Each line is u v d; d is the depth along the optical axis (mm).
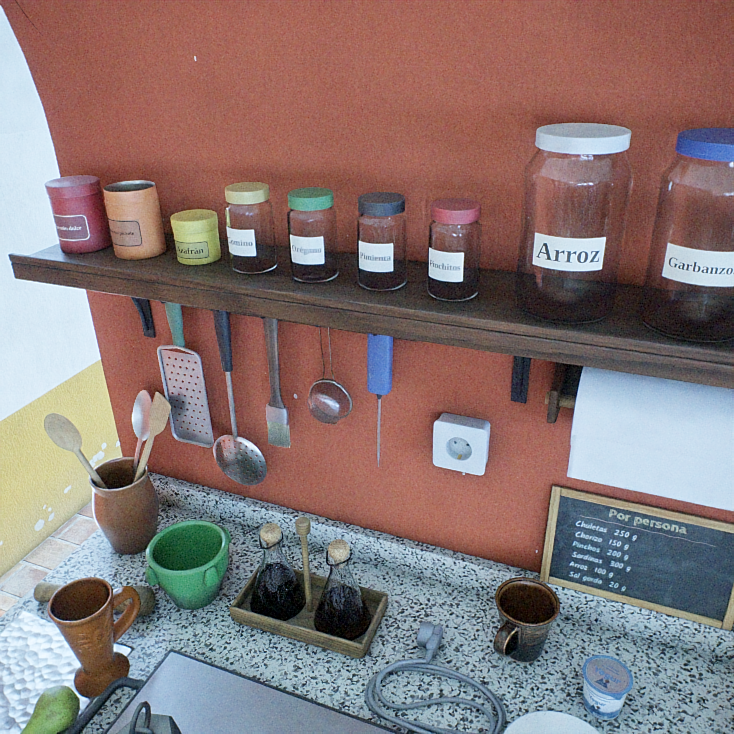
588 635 1067
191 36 938
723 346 700
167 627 1101
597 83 775
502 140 841
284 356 1118
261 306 851
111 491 1170
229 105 961
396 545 1176
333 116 910
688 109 752
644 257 837
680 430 781
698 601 1002
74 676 1020
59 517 2710
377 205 805
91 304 1235
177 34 944
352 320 809
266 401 1175
